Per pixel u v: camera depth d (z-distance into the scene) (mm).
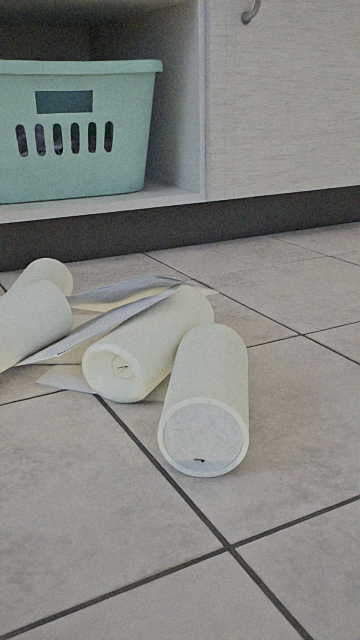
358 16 1224
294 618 388
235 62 1132
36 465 546
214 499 496
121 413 630
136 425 607
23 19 1363
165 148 1299
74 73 1054
